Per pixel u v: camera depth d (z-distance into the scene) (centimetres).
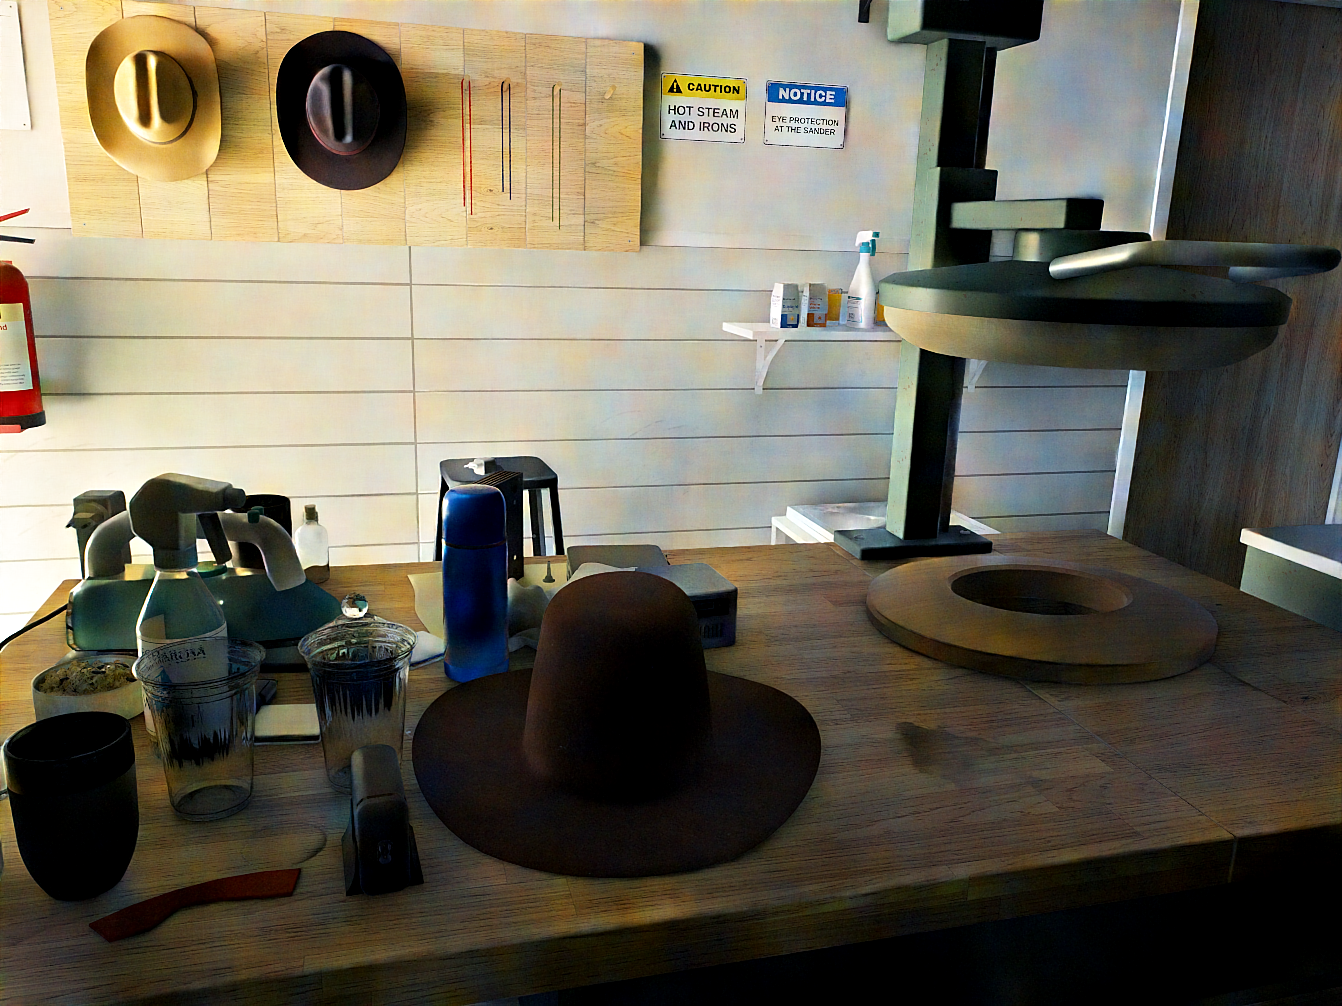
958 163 146.5
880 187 309.7
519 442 299.9
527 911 73.2
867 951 98.3
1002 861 81.1
